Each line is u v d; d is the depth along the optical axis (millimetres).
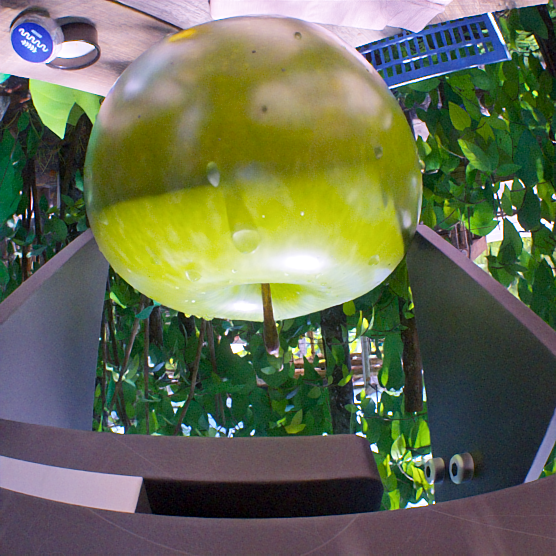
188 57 78
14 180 1288
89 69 554
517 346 64
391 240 89
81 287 97
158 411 2578
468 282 82
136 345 2632
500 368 69
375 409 1691
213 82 74
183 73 76
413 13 489
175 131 73
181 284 88
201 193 74
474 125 1582
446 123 1504
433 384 100
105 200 82
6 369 61
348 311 1688
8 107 1744
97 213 86
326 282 90
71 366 89
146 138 75
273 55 76
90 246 103
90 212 90
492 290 75
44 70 523
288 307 113
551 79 1258
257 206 74
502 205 1483
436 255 99
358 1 458
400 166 84
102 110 86
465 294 84
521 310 67
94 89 617
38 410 71
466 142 1324
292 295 109
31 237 2283
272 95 73
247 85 73
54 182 3618
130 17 452
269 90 73
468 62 994
